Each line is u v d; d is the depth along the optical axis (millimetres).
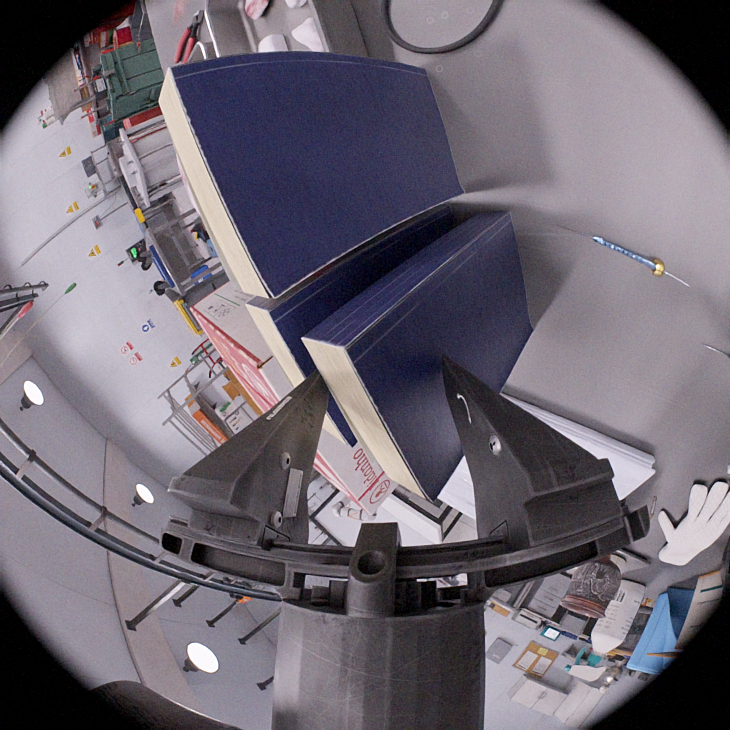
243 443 78
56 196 2027
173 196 3370
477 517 91
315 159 98
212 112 61
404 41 105
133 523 2914
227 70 55
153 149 927
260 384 371
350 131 104
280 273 104
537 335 217
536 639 2038
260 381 350
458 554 61
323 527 2620
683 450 133
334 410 165
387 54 120
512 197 157
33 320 2362
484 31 72
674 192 66
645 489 189
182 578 1659
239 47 144
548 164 121
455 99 127
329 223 114
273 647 2820
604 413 200
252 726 875
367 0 80
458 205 192
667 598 170
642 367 147
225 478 63
